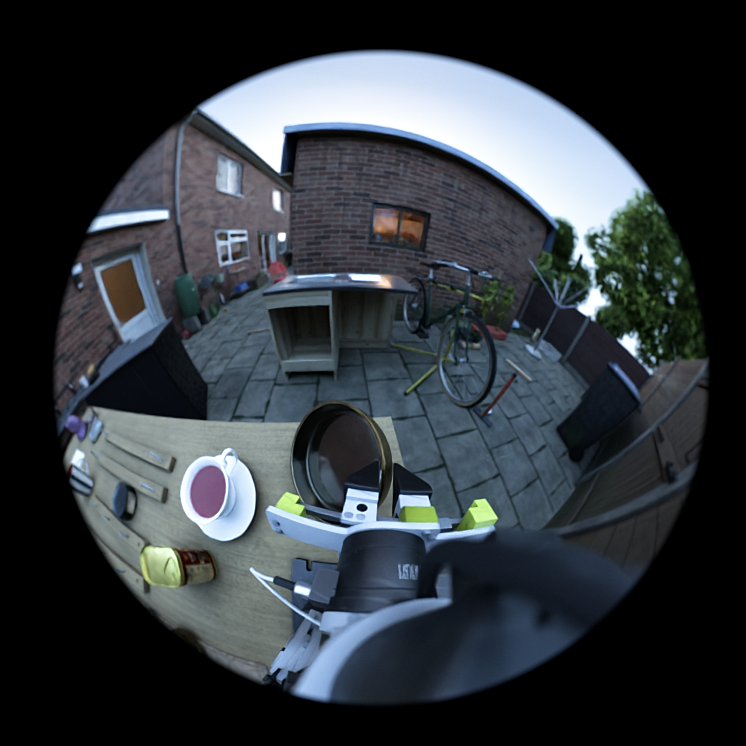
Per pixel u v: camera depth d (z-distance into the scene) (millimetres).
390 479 154
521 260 2015
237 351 1723
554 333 2863
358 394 1467
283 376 1513
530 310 3496
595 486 456
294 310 1542
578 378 2279
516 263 2066
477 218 1547
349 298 1566
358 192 1245
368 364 1775
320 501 192
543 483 882
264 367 1571
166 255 899
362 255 1873
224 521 130
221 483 147
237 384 1349
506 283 2367
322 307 1583
